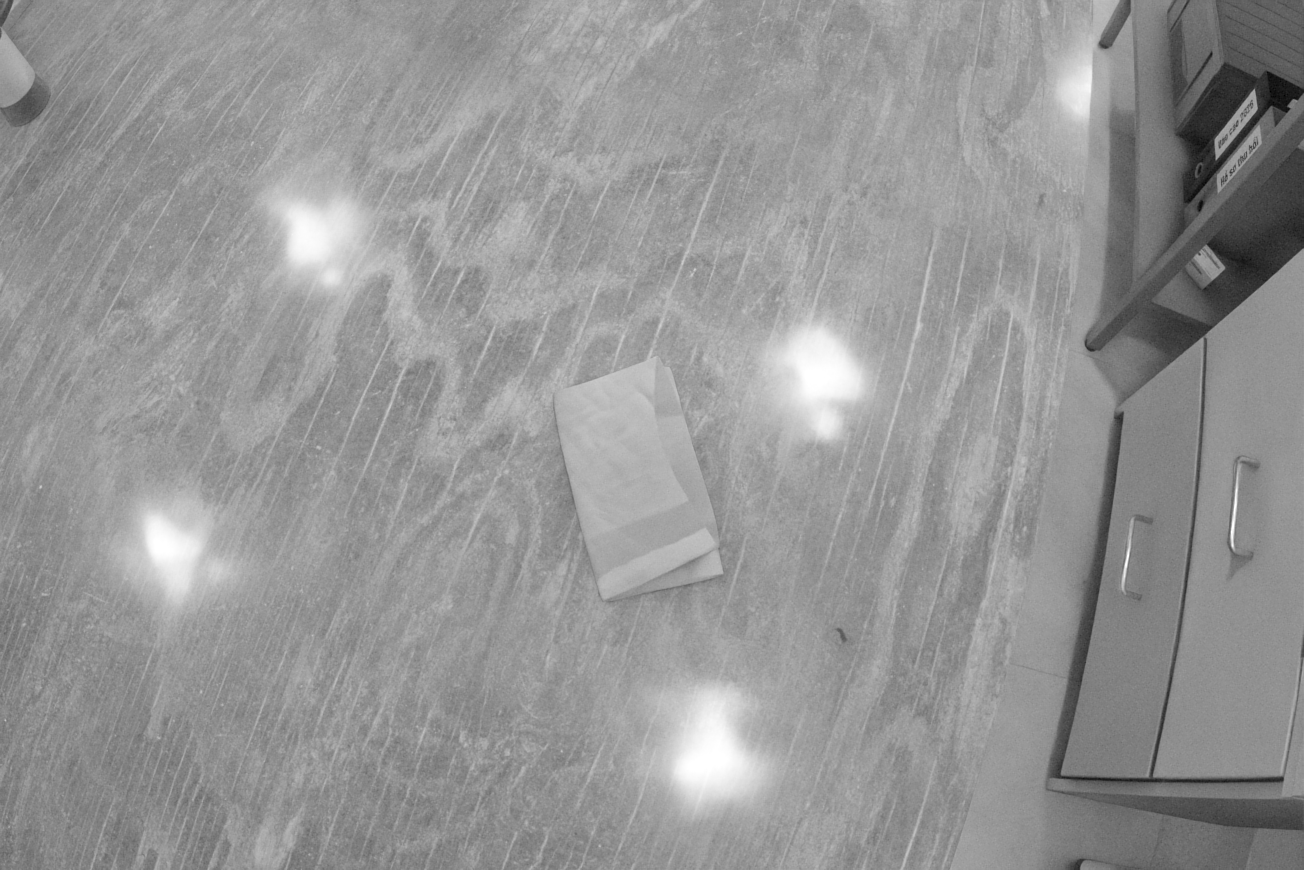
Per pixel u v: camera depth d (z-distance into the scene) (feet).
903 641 1.771
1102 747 3.621
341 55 2.356
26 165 2.282
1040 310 2.031
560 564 1.845
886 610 1.795
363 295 2.075
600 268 2.085
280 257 2.121
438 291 2.073
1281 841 3.456
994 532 1.846
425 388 1.988
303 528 1.880
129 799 1.664
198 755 1.703
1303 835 3.298
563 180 2.175
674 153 2.198
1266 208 3.969
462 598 1.823
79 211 2.206
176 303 2.086
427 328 2.040
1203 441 3.566
